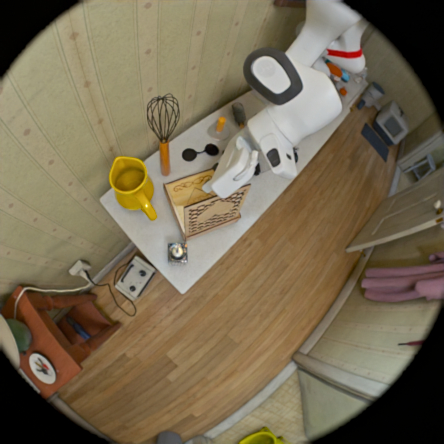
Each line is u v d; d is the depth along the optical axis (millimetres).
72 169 432
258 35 509
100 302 1212
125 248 1224
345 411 642
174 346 1209
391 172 1936
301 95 307
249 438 953
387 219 1320
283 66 284
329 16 222
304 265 1471
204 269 589
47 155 335
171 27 308
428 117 1560
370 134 2025
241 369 1212
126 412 985
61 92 259
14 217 346
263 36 529
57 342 456
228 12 351
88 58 247
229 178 371
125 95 392
